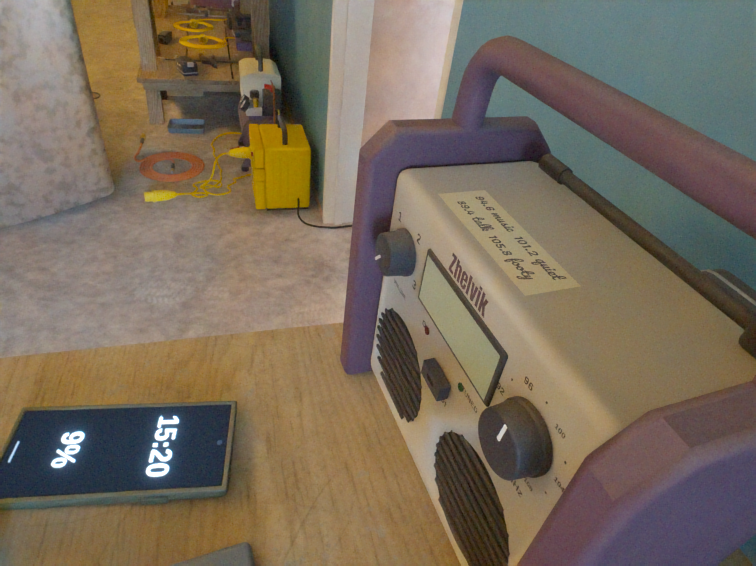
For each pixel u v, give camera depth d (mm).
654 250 272
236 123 2827
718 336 241
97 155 1937
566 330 232
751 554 405
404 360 386
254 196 2180
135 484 357
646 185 477
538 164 374
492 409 234
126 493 351
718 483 174
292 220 2130
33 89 1666
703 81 412
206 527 352
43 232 1874
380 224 372
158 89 2619
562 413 214
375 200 357
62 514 348
